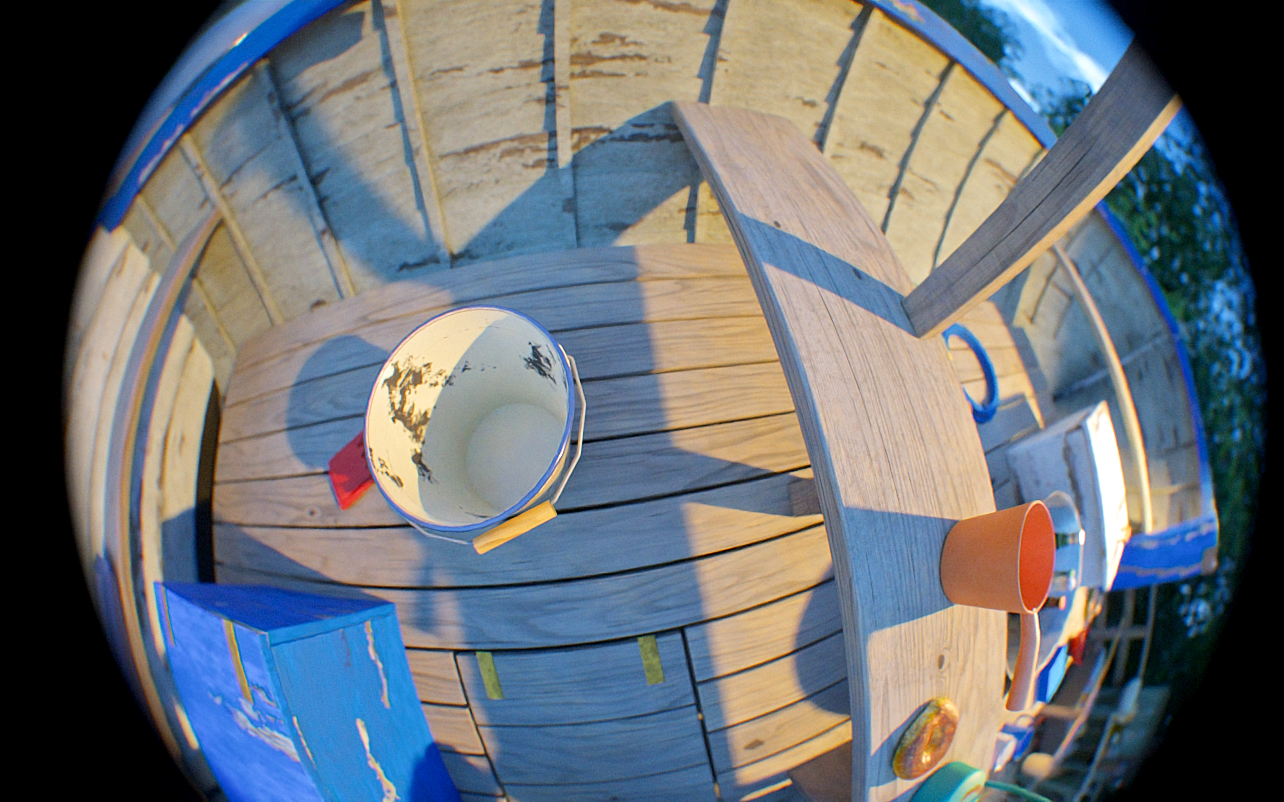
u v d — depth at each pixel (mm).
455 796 264
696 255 726
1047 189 130
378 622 340
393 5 146
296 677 142
